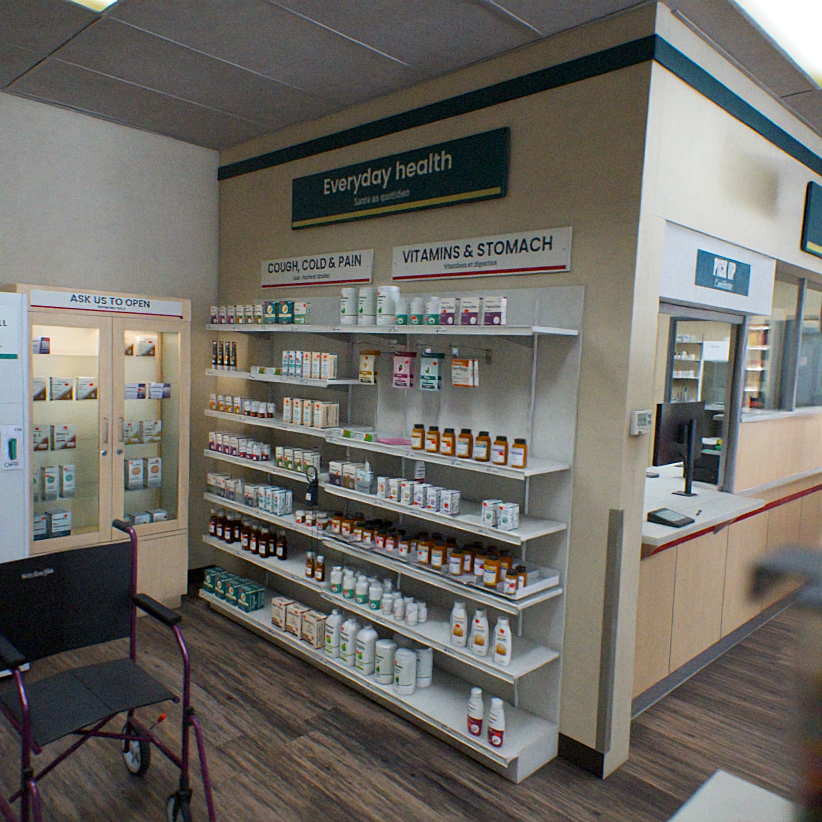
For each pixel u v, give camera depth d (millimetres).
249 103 3608
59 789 2513
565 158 2699
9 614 2217
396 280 3364
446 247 3128
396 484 2975
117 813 2396
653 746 2926
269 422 3615
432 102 3177
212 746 2794
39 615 2290
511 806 2501
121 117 3944
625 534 2643
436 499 2819
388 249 3416
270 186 4105
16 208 3706
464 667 3145
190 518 4579
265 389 4200
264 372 3659
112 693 2186
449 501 2762
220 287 4548
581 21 2597
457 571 2754
